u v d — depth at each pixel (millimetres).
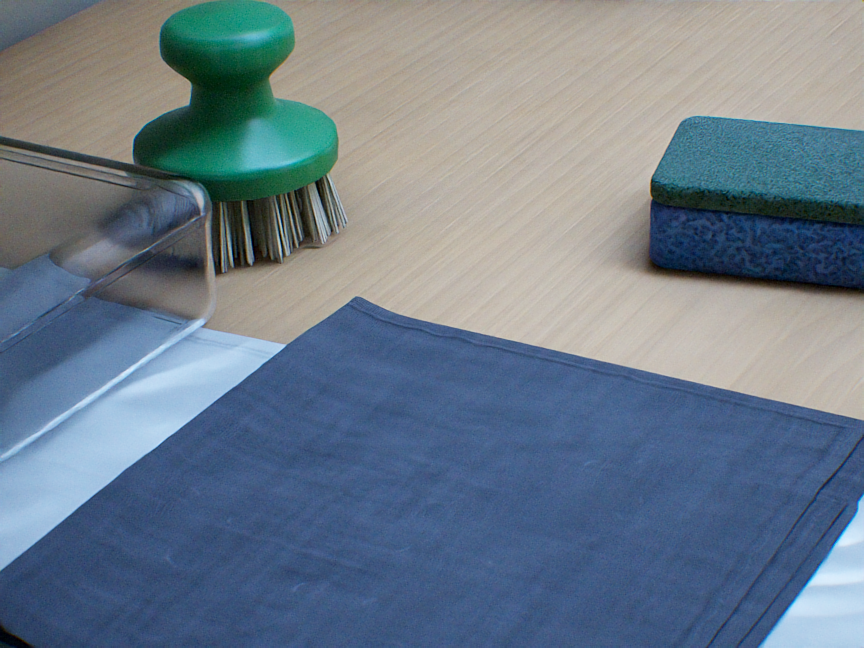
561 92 835
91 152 796
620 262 694
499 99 830
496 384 617
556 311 664
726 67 856
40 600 514
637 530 540
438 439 585
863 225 660
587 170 764
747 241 673
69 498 571
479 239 714
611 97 829
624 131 796
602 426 590
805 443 581
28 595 514
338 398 608
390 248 709
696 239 678
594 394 611
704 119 722
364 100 834
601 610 508
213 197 686
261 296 680
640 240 709
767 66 856
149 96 848
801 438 584
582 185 752
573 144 786
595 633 500
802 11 918
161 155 693
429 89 842
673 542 534
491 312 665
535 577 522
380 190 753
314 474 570
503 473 568
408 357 634
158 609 514
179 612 513
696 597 512
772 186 669
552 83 844
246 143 690
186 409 614
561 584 519
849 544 538
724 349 638
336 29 913
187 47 676
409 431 590
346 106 829
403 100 832
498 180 758
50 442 598
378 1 945
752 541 533
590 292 675
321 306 672
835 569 528
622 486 560
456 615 508
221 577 526
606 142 787
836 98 822
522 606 511
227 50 674
